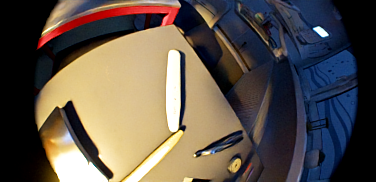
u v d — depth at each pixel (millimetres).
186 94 226
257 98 639
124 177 106
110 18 811
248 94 799
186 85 233
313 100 474
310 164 121
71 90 96
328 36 132
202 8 1003
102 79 142
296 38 343
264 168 294
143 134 157
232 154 237
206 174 184
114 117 139
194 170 176
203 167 188
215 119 245
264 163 320
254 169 264
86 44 400
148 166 126
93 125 111
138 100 172
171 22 399
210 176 186
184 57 255
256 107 545
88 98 118
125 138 137
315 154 125
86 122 104
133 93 170
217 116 250
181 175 159
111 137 124
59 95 73
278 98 680
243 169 240
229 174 211
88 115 110
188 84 237
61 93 77
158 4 272
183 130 197
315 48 684
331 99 292
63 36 375
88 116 109
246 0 1107
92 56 136
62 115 65
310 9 448
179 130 183
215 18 1034
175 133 177
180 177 157
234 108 763
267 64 1175
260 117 524
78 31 531
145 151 147
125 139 137
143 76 189
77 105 99
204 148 206
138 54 196
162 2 275
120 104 151
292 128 356
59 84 76
